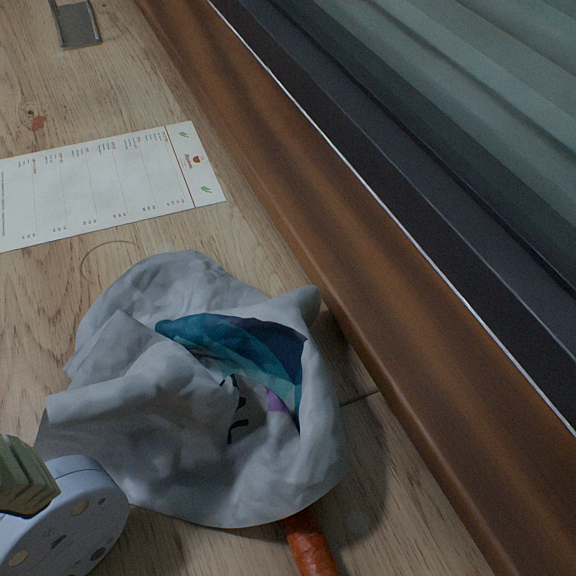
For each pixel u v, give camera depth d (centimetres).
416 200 43.2
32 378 41.2
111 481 30.3
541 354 34.9
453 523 33.7
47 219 52.7
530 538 30.0
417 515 34.1
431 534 33.3
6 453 19.6
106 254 49.6
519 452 33.3
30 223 52.4
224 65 65.3
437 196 42.0
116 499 30.2
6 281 47.7
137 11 83.5
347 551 32.8
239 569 32.3
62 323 44.6
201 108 65.0
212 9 75.8
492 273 37.1
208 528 33.9
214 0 75.4
